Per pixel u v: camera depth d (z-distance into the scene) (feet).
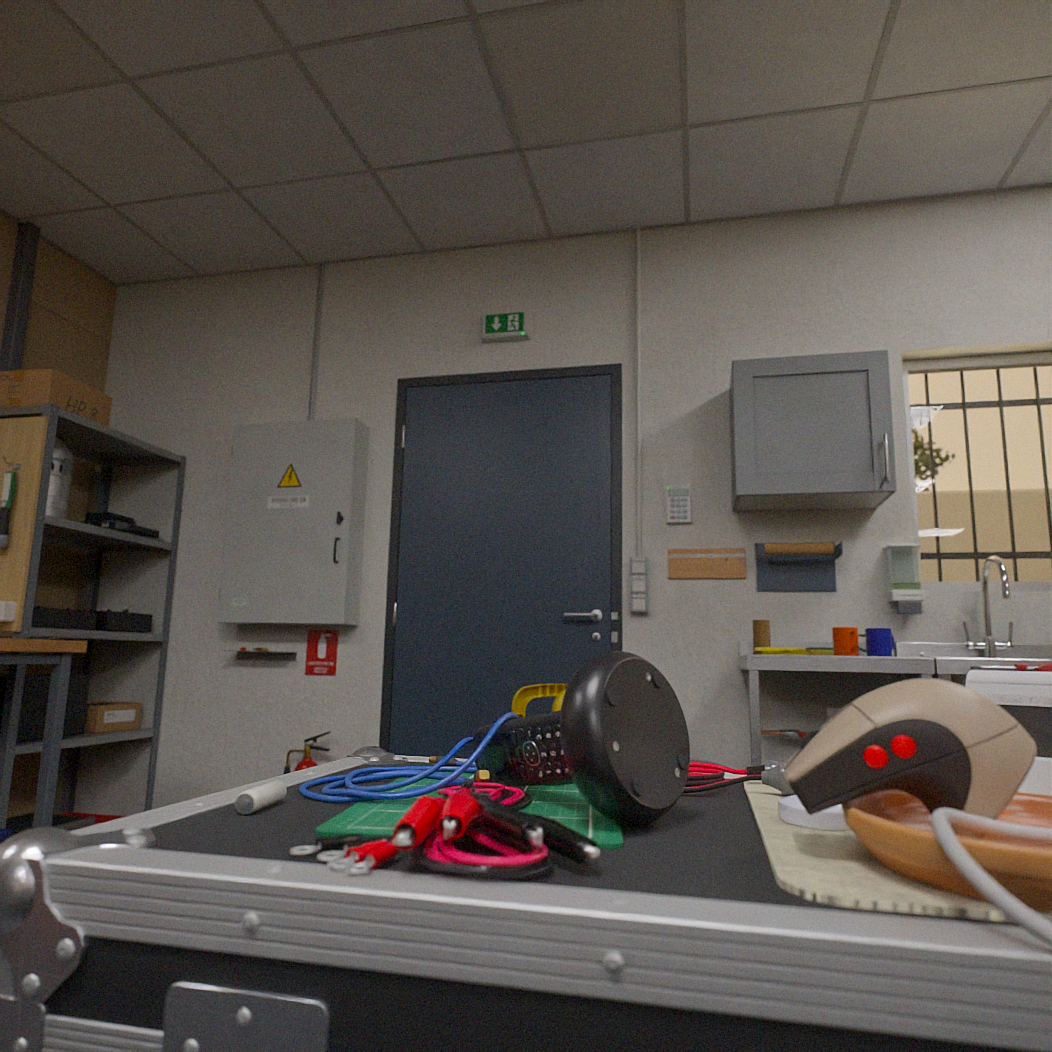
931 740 1.199
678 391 10.315
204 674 11.228
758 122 8.645
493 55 7.759
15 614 8.944
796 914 1.000
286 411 11.667
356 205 10.399
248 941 1.091
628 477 10.272
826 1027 0.914
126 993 1.125
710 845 1.389
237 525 10.961
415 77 8.081
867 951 0.913
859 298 9.971
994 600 9.012
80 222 10.950
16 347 10.680
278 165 9.584
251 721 10.929
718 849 1.361
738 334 10.258
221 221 10.849
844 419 8.822
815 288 10.125
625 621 9.956
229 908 1.107
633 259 10.787
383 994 1.039
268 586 10.682
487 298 11.209
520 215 10.553
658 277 10.656
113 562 11.921
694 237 10.634
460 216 10.608
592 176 9.670
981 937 0.928
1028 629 8.879
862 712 1.272
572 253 11.019
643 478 10.222
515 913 1.013
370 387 11.404
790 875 1.162
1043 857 0.972
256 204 10.424
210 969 1.101
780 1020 0.926
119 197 10.326
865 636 8.650
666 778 1.538
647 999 0.959
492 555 10.538
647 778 1.493
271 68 7.999
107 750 11.384
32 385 9.757
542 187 9.917
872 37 7.445
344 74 8.060
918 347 9.696
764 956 0.937
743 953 0.943
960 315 9.645
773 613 9.554
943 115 8.476
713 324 10.361
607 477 10.352
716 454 10.053
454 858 1.132
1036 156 9.122
